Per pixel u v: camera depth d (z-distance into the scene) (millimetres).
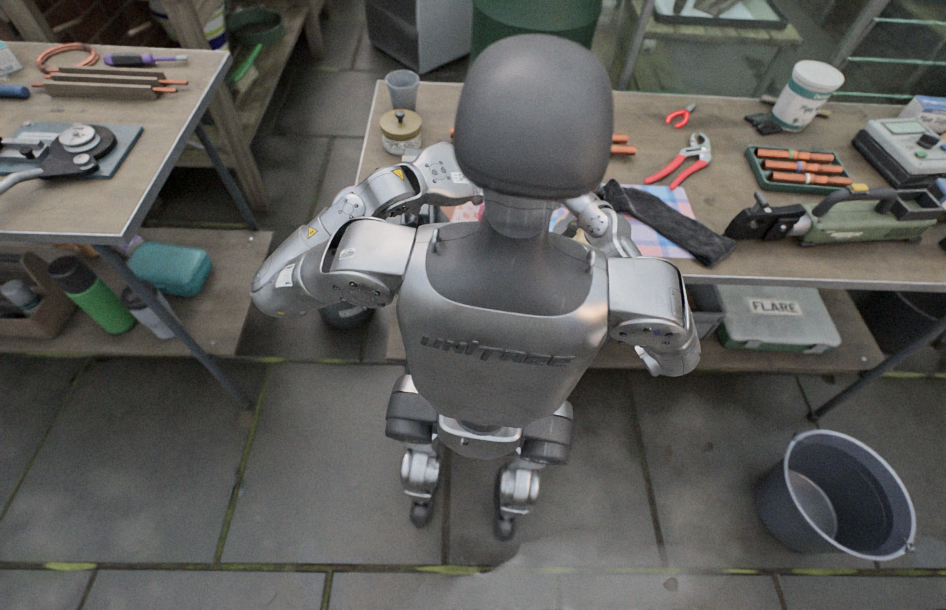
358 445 1455
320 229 578
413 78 1087
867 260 917
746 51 3032
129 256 1448
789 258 911
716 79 2809
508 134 283
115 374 1552
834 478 1383
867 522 1285
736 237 919
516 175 292
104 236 793
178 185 2085
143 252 1383
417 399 794
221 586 1226
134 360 1584
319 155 2240
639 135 1120
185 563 1253
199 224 1959
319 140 2305
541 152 283
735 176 1048
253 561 1262
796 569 1307
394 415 795
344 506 1352
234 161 1789
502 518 1330
